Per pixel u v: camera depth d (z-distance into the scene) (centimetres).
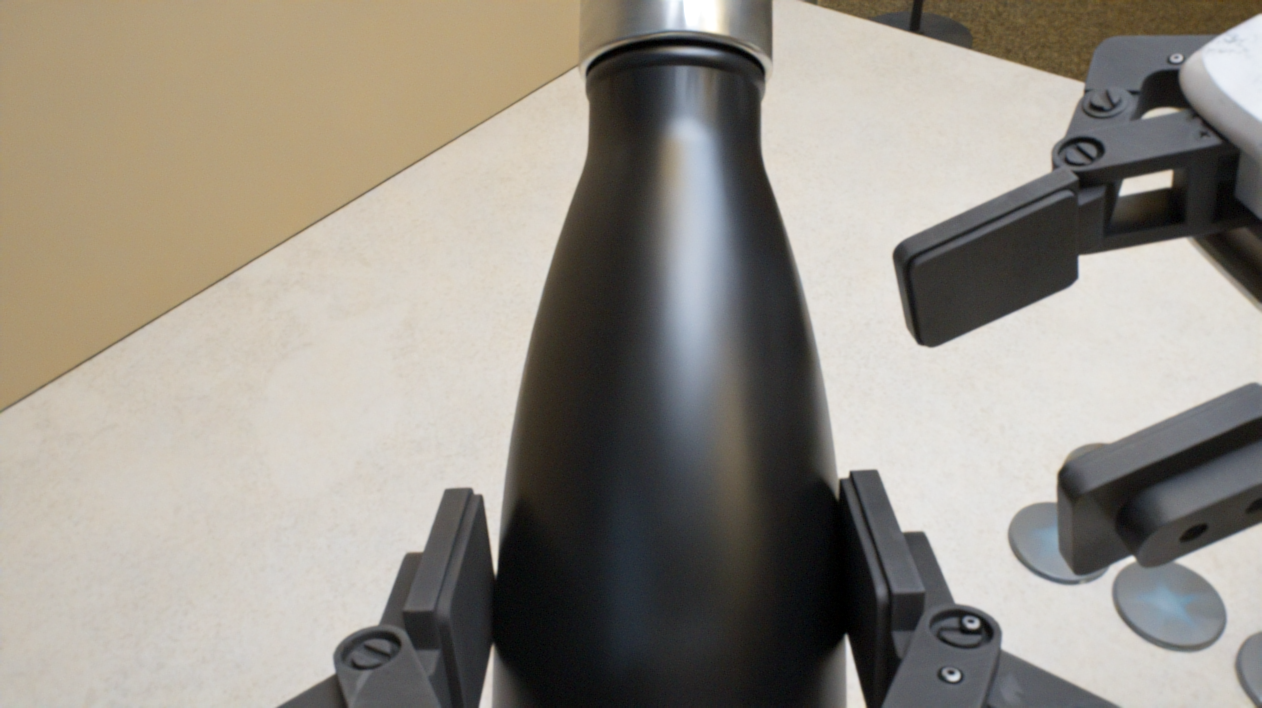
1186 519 17.3
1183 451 17.1
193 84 73.9
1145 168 21.5
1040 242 22.0
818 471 19.2
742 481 18.1
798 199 85.5
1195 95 21.5
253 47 76.3
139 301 78.0
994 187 84.9
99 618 60.0
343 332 77.1
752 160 20.9
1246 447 17.5
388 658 16.1
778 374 19.0
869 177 87.1
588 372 18.9
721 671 17.4
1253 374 68.0
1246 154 21.7
